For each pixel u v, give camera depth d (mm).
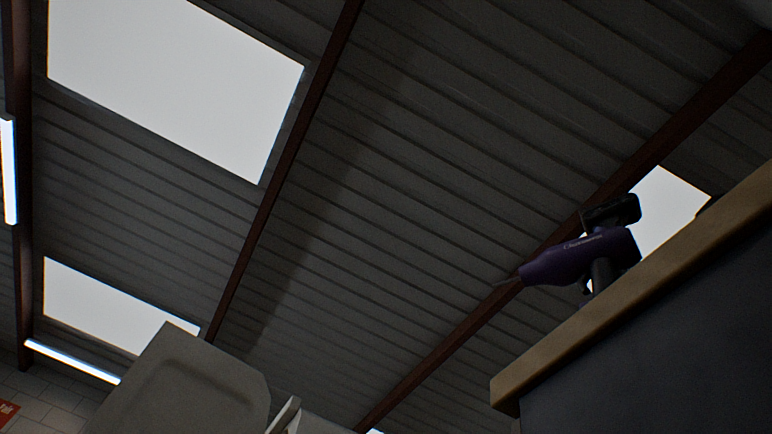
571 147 2817
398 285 3775
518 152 2900
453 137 2922
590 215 704
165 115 3210
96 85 3171
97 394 5746
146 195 3705
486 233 3336
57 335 5269
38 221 4135
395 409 4866
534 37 2494
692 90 2504
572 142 2798
